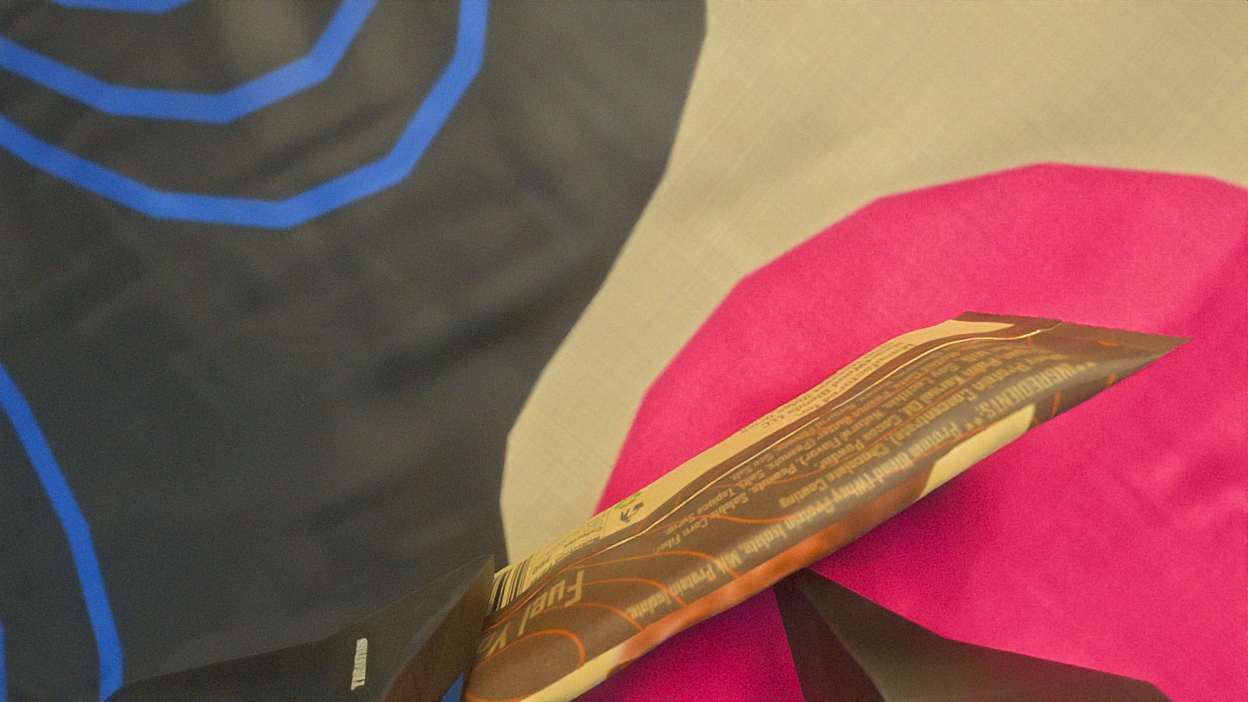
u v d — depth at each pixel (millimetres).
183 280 155
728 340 150
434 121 146
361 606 164
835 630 87
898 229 145
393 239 151
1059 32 137
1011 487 152
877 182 143
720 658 162
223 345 156
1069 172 141
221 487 162
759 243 147
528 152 146
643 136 144
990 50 138
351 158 148
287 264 153
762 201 145
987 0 137
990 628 157
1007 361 96
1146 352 87
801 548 95
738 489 110
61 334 158
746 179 145
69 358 159
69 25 147
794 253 146
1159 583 153
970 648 81
